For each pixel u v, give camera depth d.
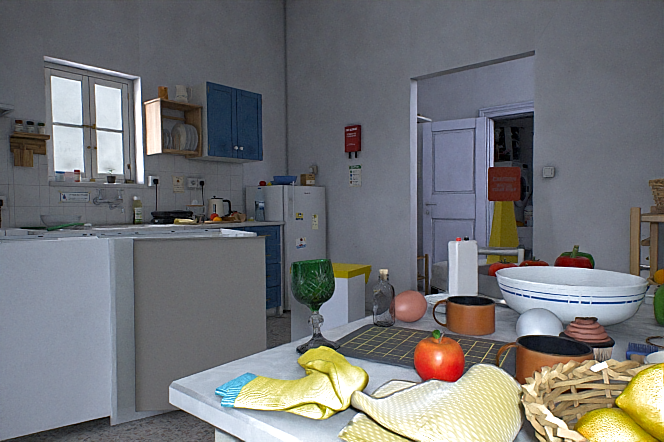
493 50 3.562
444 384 0.498
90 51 3.501
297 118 4.963
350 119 4.490
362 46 4.370
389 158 4.209
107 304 2.055
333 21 4.593
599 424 0.336
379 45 4.244
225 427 0.502
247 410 0.496
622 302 0.724
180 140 3.848
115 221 3.648
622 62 3.023
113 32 3.630
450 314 0.793
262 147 4.383
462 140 5.064
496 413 0.411
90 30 3.501
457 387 0.439
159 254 2.088
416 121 4.140
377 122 4.283
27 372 1.915
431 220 5.254
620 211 3.051
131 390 2.115
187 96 3.938
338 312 2.279
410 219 4.087
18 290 1.891
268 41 4.860
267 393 0.502
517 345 0.553
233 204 4.527
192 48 4.165
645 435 0.329
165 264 2.092
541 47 3.337
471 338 0.743
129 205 3.732
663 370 0.326
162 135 3.683
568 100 3.232
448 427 0.384
